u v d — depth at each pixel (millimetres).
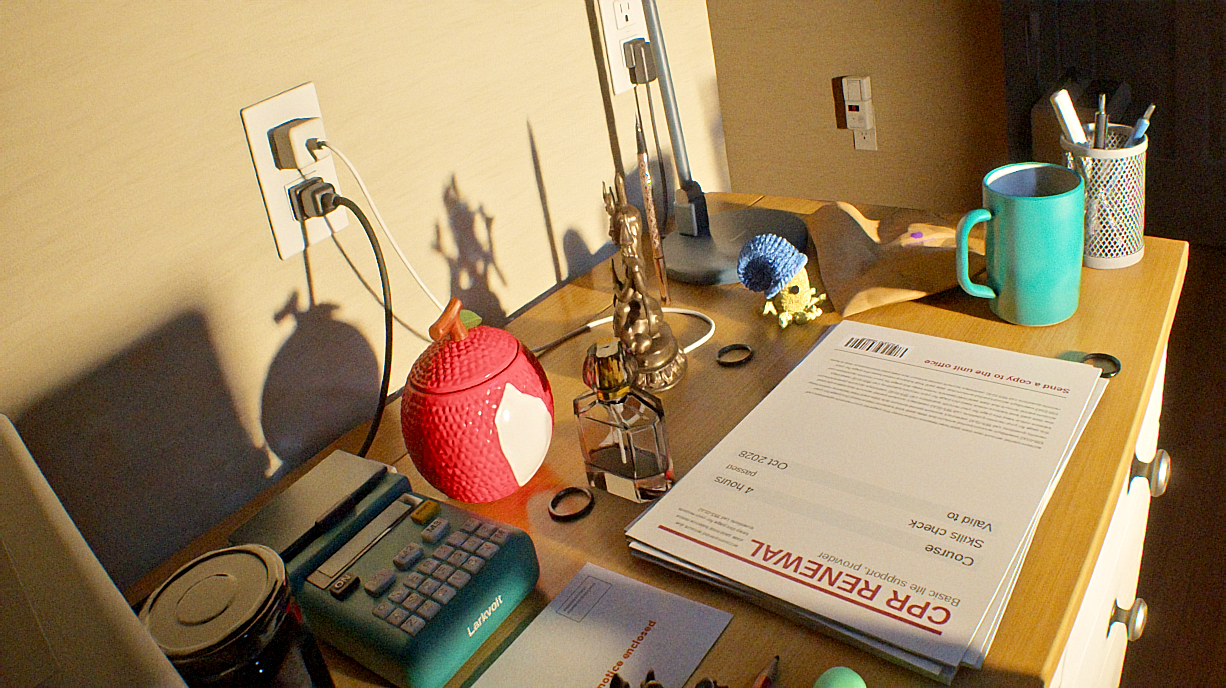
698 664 435
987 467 500
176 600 384
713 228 917
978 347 619
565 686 438
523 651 466
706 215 913
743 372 683
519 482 586
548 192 900
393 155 748
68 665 213
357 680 467
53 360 537
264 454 686
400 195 760
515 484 583
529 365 584
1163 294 647
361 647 453
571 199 927
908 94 2219
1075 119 699
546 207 900
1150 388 563
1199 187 2299
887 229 864
